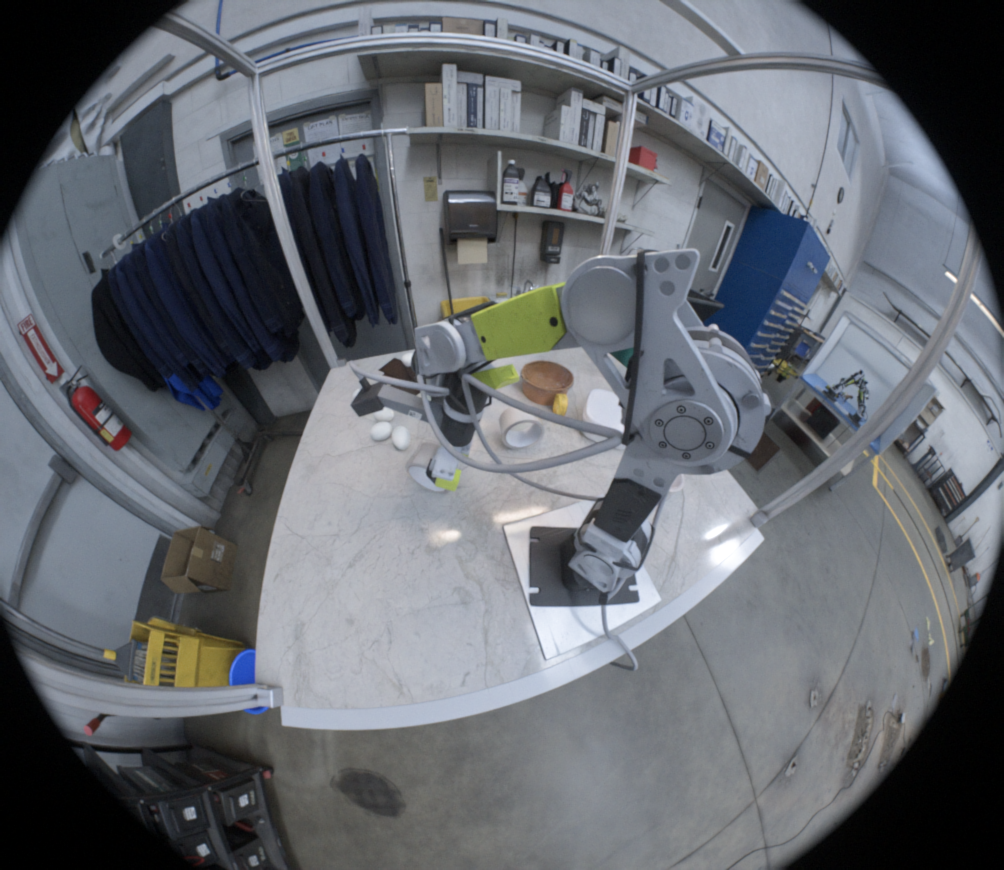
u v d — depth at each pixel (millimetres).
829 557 832
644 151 902
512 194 1066
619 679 720
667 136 878
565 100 697
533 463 149
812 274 1270
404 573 329
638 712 599
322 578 308
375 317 956
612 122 753
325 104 536
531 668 242
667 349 85
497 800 380
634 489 148
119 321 380
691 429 93
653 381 97
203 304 578
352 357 1770
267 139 240
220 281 552
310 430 538
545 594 299
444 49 388
